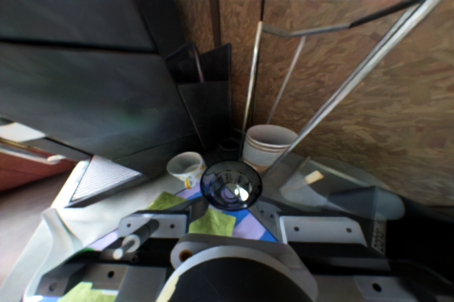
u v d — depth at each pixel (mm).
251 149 158
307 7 160
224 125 272
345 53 159
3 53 69
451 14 101
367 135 194
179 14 363
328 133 240
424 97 134
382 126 174
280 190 214
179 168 242
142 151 182
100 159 276
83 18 77
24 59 74
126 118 135
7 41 69
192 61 236
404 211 132
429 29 111
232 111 475
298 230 51
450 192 163
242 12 225
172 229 54
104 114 120
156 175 249
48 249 152
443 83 121
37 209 892
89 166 256
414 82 133
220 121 251
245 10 219
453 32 104
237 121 493
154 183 243
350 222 51
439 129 139
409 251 113
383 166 203
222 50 159
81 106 105
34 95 86
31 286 115
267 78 269
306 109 244
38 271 123
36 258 145
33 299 108
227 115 251
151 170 227
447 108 128
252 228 162
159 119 161
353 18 138
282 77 242
